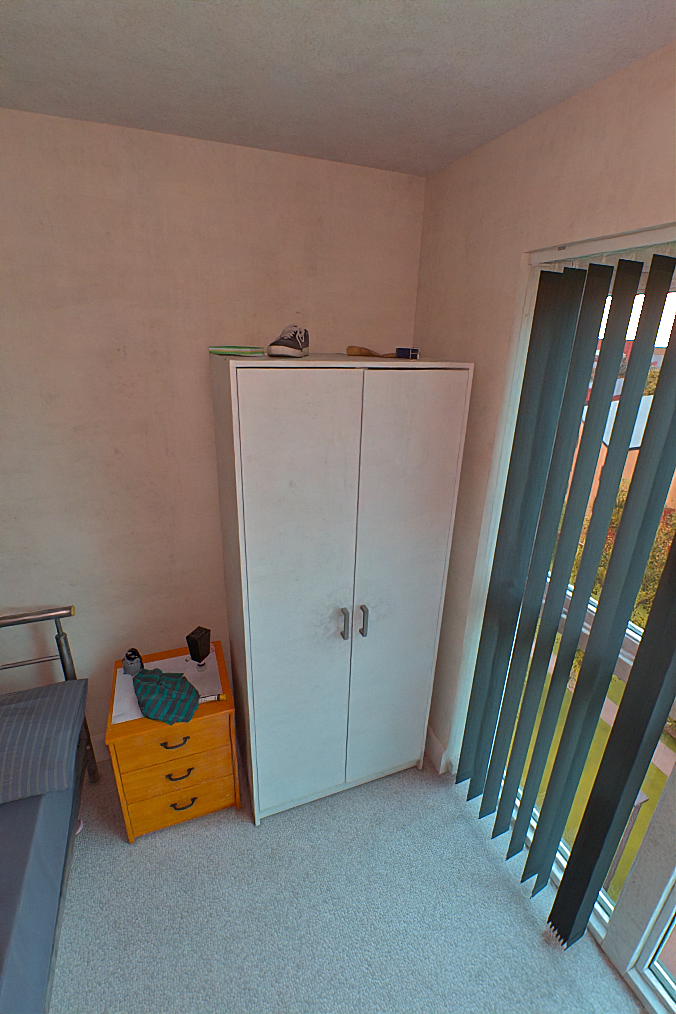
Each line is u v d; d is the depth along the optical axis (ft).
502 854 5.593
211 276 5.082
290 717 5.408
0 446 4.908
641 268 3.501
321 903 5.053
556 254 3.988
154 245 4.790
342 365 4.160
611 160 3.332
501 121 4.038
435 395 4.618
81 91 3.715
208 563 6.258
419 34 2.898
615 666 4.256
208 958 4.565
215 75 3.441
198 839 5.660
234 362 3.814
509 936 4.807
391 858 5.520
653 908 4.101
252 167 4.865
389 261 5.736
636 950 4.325
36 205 4.336
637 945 4.298
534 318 4.230
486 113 3.903
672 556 3.303
